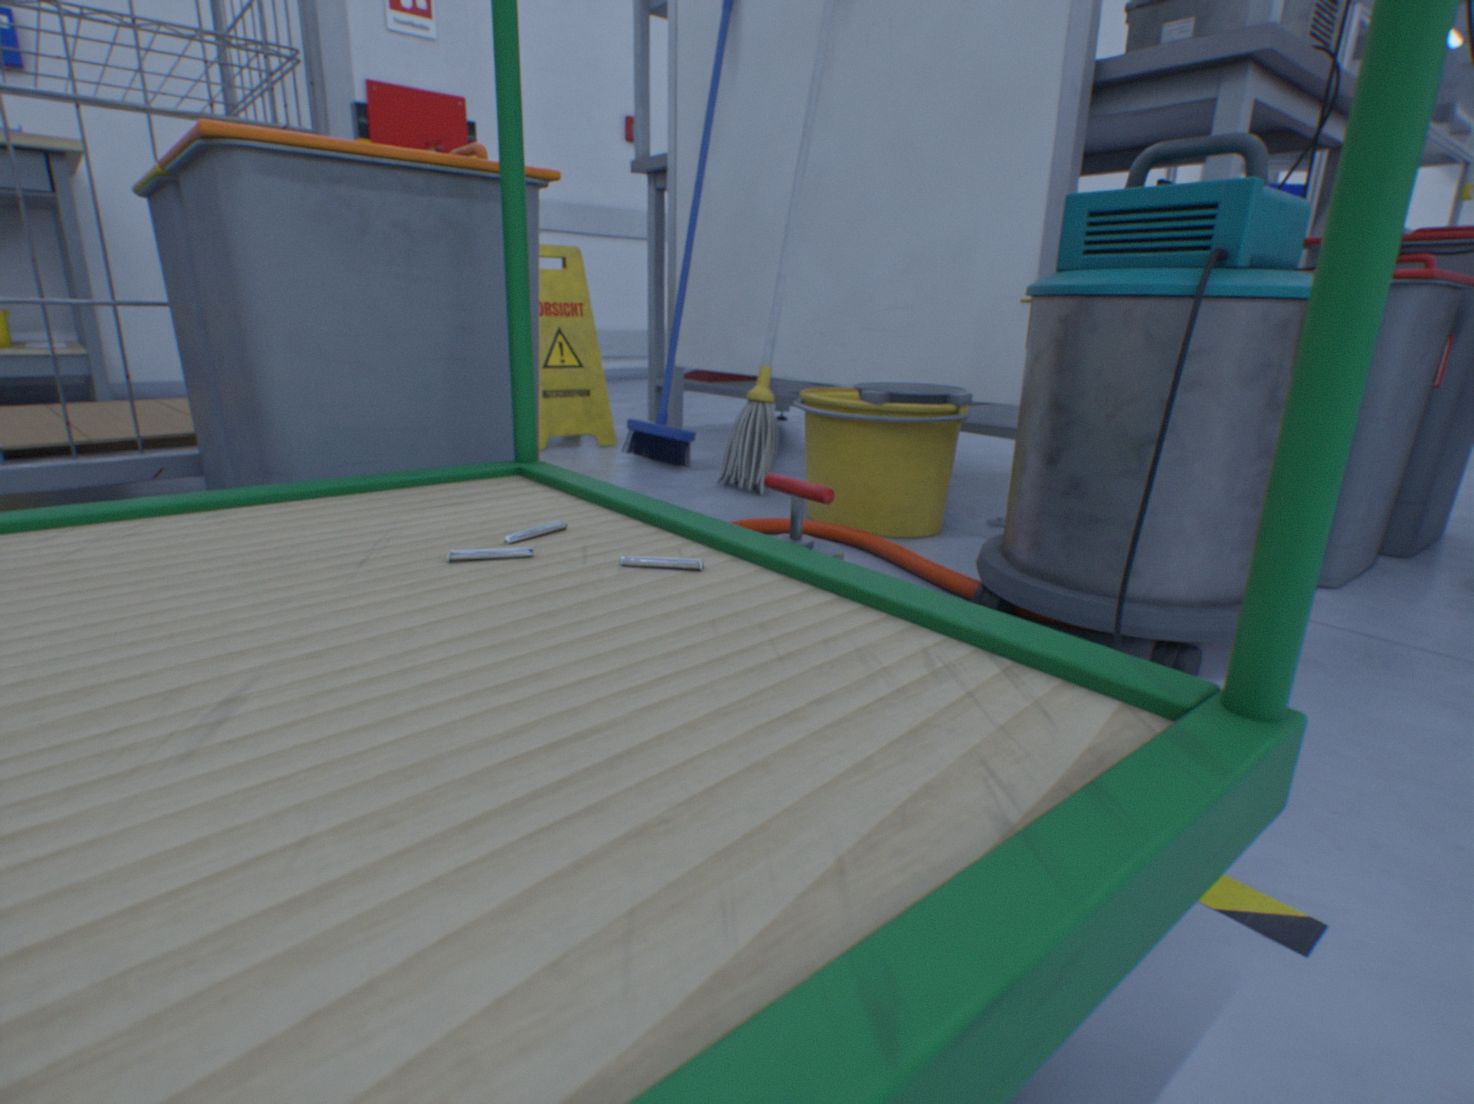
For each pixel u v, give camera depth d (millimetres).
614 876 290
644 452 2351
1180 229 943
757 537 683
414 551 660
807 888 287
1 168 2507
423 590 572
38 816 315
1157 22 1614
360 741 374
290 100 3536
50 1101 204
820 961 255
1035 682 453
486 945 257
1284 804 410
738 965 252
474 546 678
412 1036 225
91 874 284
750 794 341
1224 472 946
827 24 1836
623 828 317
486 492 872
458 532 718
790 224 1906
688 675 450
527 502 833
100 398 2794
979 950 245
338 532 709
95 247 3237
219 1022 228
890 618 542
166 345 3458
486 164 949
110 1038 222
